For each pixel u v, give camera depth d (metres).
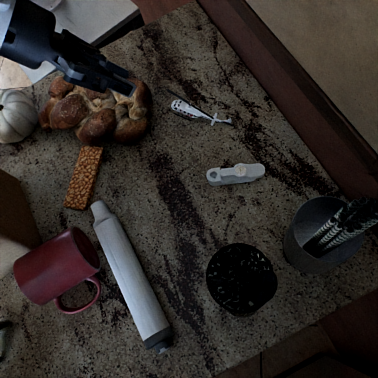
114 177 0.599
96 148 0.610
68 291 0.538
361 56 0.341
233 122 0.597
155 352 0.483
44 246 0.492
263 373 1.245
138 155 0.606
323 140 0.501
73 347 0.506
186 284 0.510
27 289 0.472
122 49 0.706
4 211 0.513
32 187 0.621
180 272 0.518
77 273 0.483
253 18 0.507
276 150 0.564
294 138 0.566
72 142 0.642
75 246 0.477
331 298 0.469
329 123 0.451
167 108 0.632
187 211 0.552
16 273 0.477
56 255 0.476
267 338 0.465
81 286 0.537
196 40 0.680
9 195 0.560
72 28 0.848
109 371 0.485
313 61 0.426
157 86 0.655
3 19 0.373
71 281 0.488
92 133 0.572
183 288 0.509
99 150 0.608
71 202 0.579
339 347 1.115
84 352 0.500
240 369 1.263
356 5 0.313
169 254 0.531
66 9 0.878
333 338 1.134
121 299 0.519
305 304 0.472
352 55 0.352
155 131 0.619
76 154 0.630
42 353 0.510
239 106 0.607
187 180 0.572
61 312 0.528
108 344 0.498
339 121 0.425
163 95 0.645
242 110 0.603
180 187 0.570
